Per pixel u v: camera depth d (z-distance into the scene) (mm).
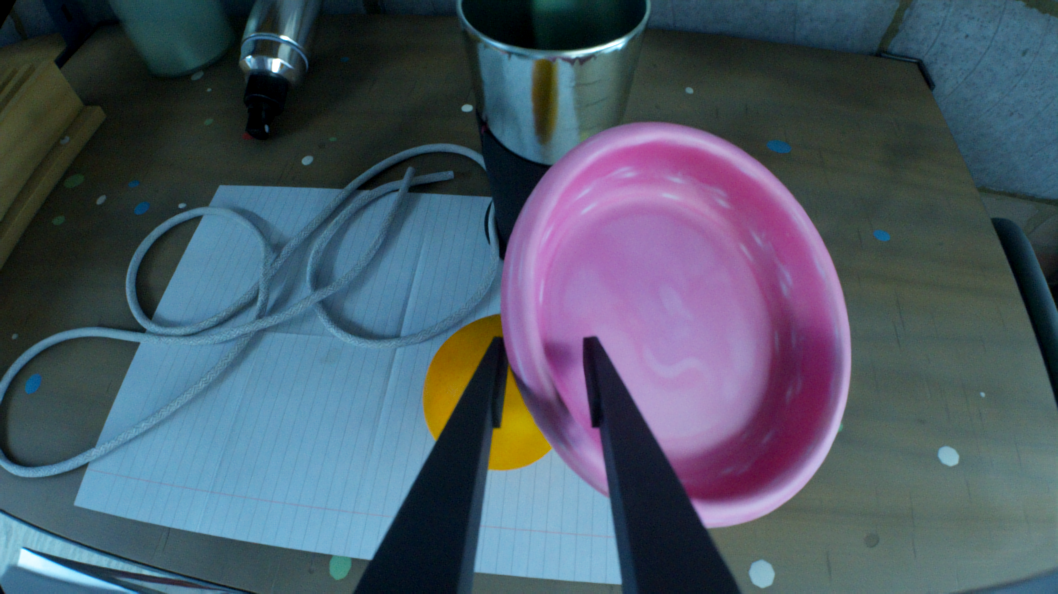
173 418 248
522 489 231
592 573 213
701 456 163
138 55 421
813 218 313
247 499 228
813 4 390
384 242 304
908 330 272
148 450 239
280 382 258
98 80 404
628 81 204
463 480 94
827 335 173
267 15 340
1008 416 245
